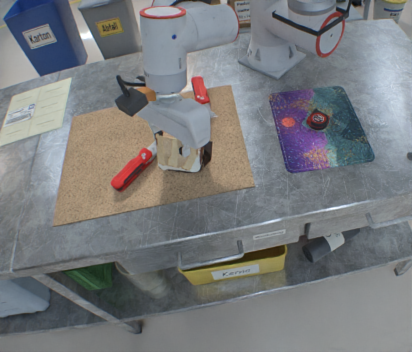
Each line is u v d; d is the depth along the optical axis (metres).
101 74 0.976
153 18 0.489
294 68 0.954
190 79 0.937
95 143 0.804
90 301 0.918
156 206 0.698
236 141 0.792
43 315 1.094
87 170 0.755
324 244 1.173
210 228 0.667
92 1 1.934
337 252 1.229
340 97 0.875
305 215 0.682
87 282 1.064
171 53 0.536
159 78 0.560
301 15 0.712
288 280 1.173
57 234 0.662
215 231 0.663
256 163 0.757
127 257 0.664
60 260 0.628
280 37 0.834
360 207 0.707
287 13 0.761
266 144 0.788
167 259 0.753
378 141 0.788
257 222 0.672
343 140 0.788
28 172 0.762
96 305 0.950
